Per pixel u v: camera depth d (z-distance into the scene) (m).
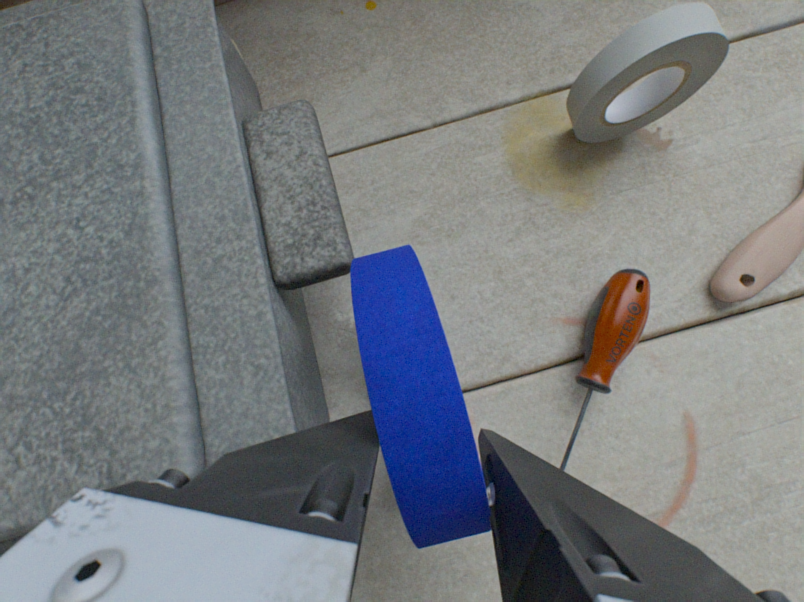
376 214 0.217
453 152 0.223
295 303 0.166
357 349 0.198
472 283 0.202
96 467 0.105
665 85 0.183
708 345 0.185
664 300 0.192
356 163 0.226
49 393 0.112
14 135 0.137
